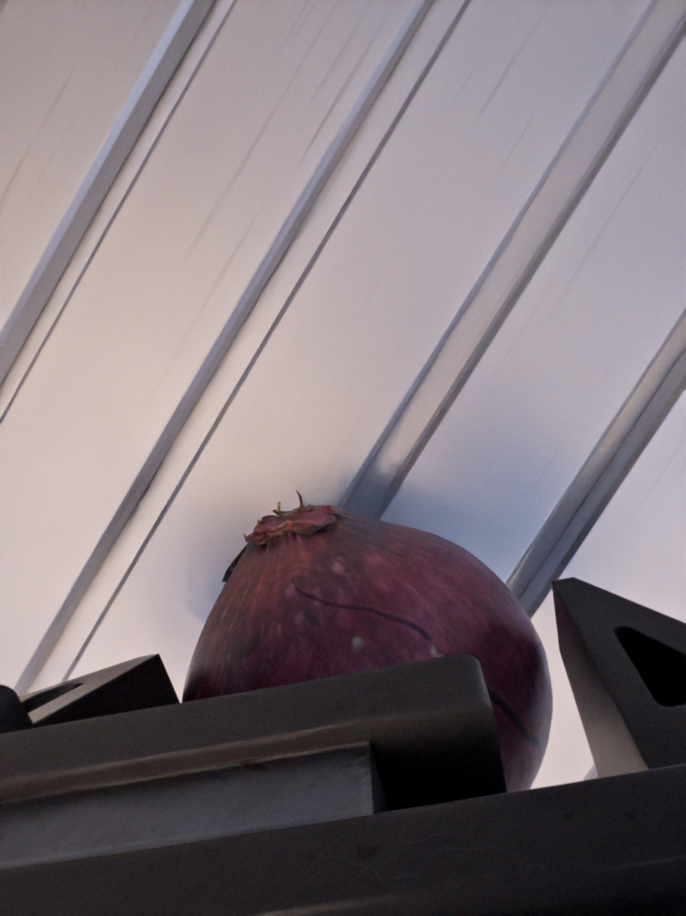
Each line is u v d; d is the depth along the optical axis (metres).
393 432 0.177
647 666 0.103
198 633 0.172
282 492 0.167
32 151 0.159
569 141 0.159
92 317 0.163
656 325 0.162
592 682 0.102
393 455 0.178
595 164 0.159
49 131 0.159
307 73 0.156
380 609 0.109
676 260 0.160
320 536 0.125
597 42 0.155
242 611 0.117
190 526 0.169
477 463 0.166
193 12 0.159
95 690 0.101
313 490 0.167
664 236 0.160
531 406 0.164
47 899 0.053
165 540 0.169
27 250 0.162
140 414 0.166
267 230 0.160
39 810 0.065
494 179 0.159
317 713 0.065
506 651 0.114
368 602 0.110
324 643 0.106
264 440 0.166
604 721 0.099
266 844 0.053
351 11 0.155
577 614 0.109
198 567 0.170
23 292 0.163
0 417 0.178
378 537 0.125
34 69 0.157
